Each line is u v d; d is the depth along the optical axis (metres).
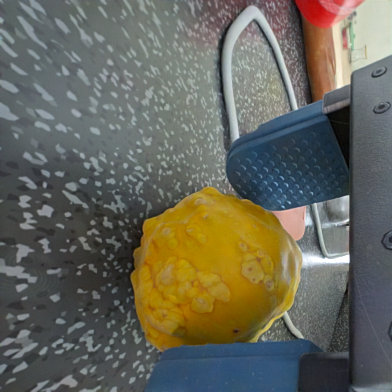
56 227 0.101
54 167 0.102
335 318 0.486
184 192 0.155
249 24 0.233
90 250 0.109
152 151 0.136
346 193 0.129
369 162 0.070
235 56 0.210
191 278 0.084
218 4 0.196
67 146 0.106
